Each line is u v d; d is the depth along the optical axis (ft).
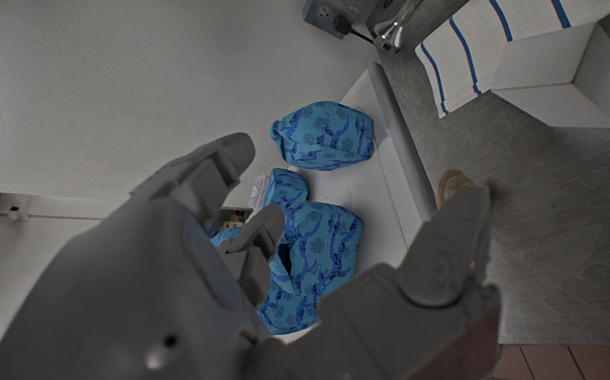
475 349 0.169
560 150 0.905
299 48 2.235
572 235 0.853
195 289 0.175
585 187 0.839
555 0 0.948
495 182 1.077
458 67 1.263
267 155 3.638
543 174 0.939
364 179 2.025
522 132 1.013
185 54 2.153
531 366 3.071
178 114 2.739
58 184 3.624
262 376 0.166
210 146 0.409
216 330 0.165
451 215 0.244
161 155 3.331
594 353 2.645
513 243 0.996
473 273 0.202
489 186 1.096
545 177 0.933
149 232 0.192
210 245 0.256
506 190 1.038
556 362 2.886
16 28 1.822
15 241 7.269
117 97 2.449
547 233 0.910
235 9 1.893
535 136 0.974
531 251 0.944
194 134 3.052
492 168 1.094
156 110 2.651
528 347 3.117
